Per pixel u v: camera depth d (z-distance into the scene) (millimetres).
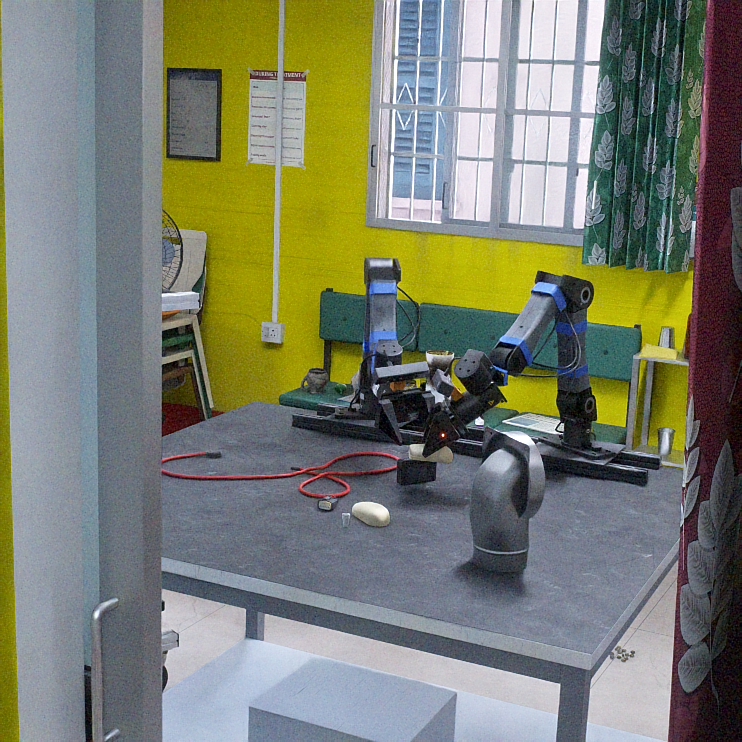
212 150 5893
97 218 1482
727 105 809
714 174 807
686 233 4884
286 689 2781
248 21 5699
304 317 5837
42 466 1474
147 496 1532
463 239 5406
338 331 5671
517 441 2277
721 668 941
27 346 1424
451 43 5349
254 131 5784
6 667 1487
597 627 2049
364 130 5529
